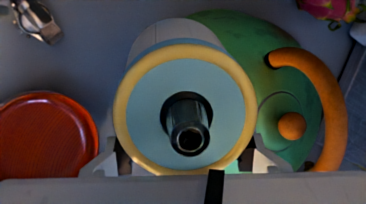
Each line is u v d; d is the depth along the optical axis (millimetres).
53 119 491
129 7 521
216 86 230
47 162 496
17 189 211
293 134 456
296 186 214
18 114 473
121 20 519
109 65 520
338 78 697
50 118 490
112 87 526
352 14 617
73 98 506
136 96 228
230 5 585
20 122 475
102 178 219
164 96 230
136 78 224
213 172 222
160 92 229
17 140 477
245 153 256
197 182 216
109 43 516
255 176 220
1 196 207
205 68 226
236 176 221
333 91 405
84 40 502
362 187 213
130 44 528
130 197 207
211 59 224
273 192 210
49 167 497
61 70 495
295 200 206
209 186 209
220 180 214
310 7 596
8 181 217
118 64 525
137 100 229
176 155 242
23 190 211
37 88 486
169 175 222
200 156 243
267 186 214
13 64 471
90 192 210
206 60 224
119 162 256
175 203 204
